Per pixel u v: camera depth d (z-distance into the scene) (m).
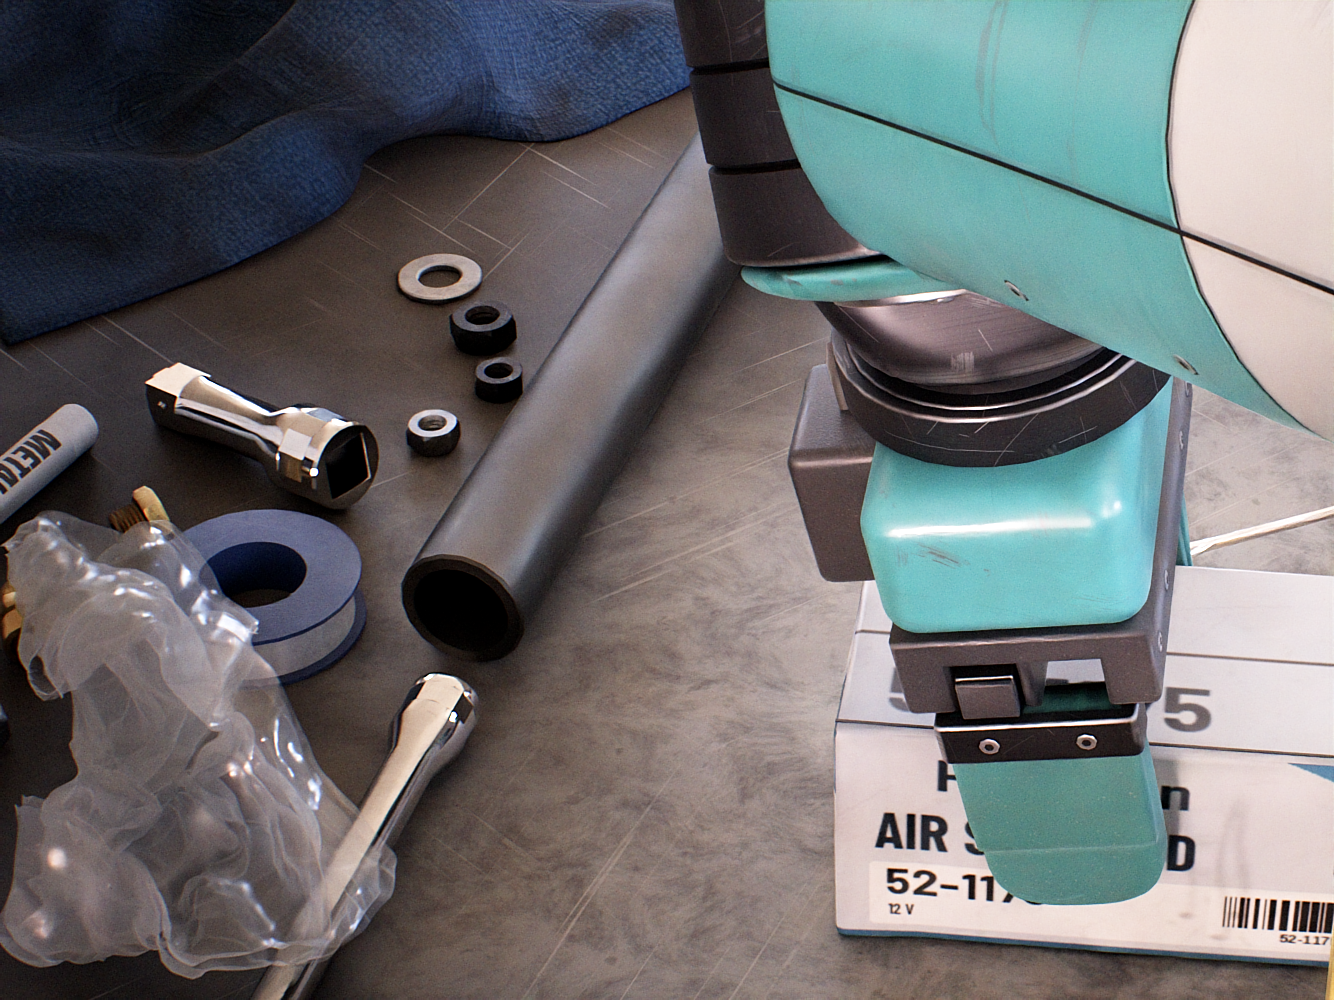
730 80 0.472
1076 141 0.373
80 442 0.815
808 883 0.701
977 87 0.395
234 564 0.772
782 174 0.470
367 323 0.883
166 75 0.983
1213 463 0.845
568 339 0.826
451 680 0.727
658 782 0.727
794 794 0.726
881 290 0.474
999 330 0.585
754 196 0.475
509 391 0.852
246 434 0.811
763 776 0.731
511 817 0.714
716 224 0.882
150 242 0.906
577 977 0.673
